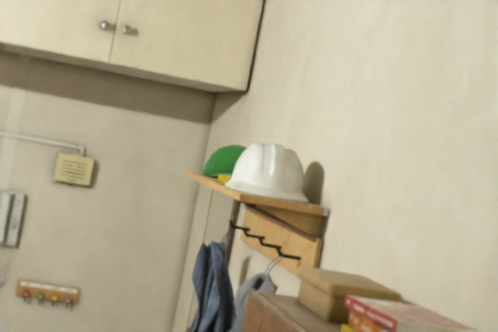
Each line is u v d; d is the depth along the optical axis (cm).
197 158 469.0
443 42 220.2
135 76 458.4
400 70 242.6
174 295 470.3
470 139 198.5
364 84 266.5
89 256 461.6
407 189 225.1
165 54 394.4
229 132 424.4
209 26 397.2
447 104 212.2
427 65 226.7
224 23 398.3
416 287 210.9
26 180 454.4
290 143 327.5
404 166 229.2
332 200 275.1
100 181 460.8
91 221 461.0
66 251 459.5
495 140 188.1
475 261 187.2
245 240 354.2
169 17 393.9
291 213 277.4
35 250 456.8
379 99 253.2
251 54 401.0
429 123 219.7
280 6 375.4
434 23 227.1
